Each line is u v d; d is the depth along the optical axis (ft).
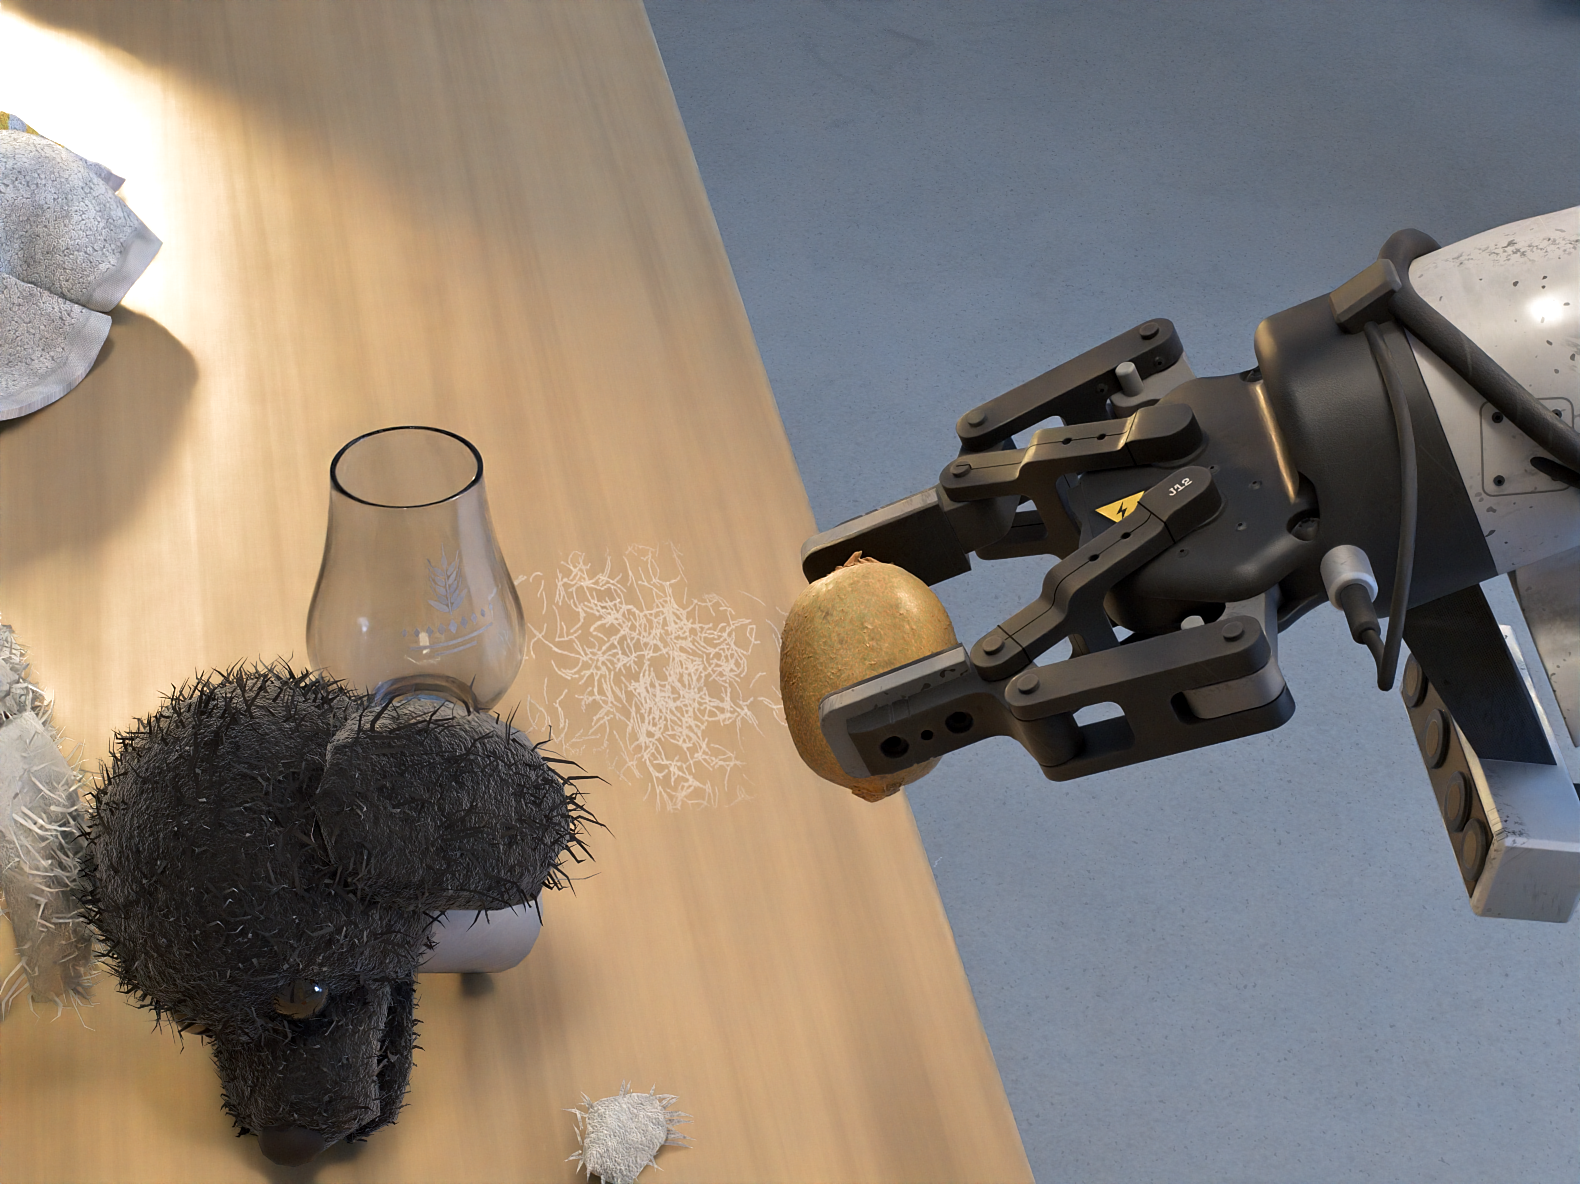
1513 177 9.658
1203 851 7.215
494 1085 3.211
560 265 4.457
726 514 3.993
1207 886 7.122
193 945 2.972
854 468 8.388
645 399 4.194
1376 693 7.674
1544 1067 6.690
